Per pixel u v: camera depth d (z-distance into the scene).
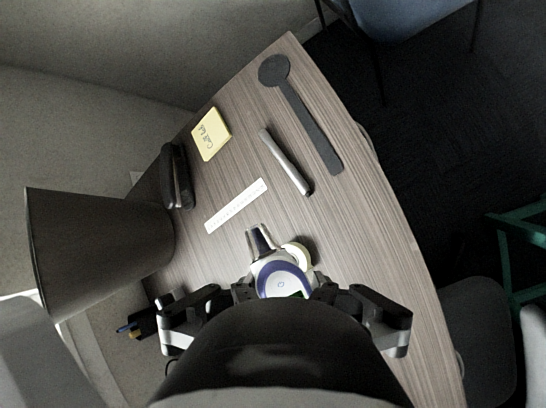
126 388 0.408
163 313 0.103
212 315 0.143
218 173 0.417
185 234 0.475
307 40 1.039
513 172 0.629
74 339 0.372
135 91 0.892
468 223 0.742
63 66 0.571
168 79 0.932
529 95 0.550
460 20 0.655
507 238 0.651
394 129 0.879
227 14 0.742
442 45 0.722
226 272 0.421
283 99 0.343
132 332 0.451
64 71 0.590
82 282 0.293
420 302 0.257
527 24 0.483
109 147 0.701
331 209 0.316
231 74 1.096
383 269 0.283
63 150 0.544
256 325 0.052
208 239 0.440
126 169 0.731
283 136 0.347
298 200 0.341
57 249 0.263
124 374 0.426
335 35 0.964
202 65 0.951
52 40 0.461
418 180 0.844
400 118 0.861
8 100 0.406
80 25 0.484
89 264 0.307
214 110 0.404
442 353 0.236
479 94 0.673
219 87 1.152
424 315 0.253
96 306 0.463
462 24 0.654
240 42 0.914
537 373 0.190
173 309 0.109
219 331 0.054
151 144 0.882
